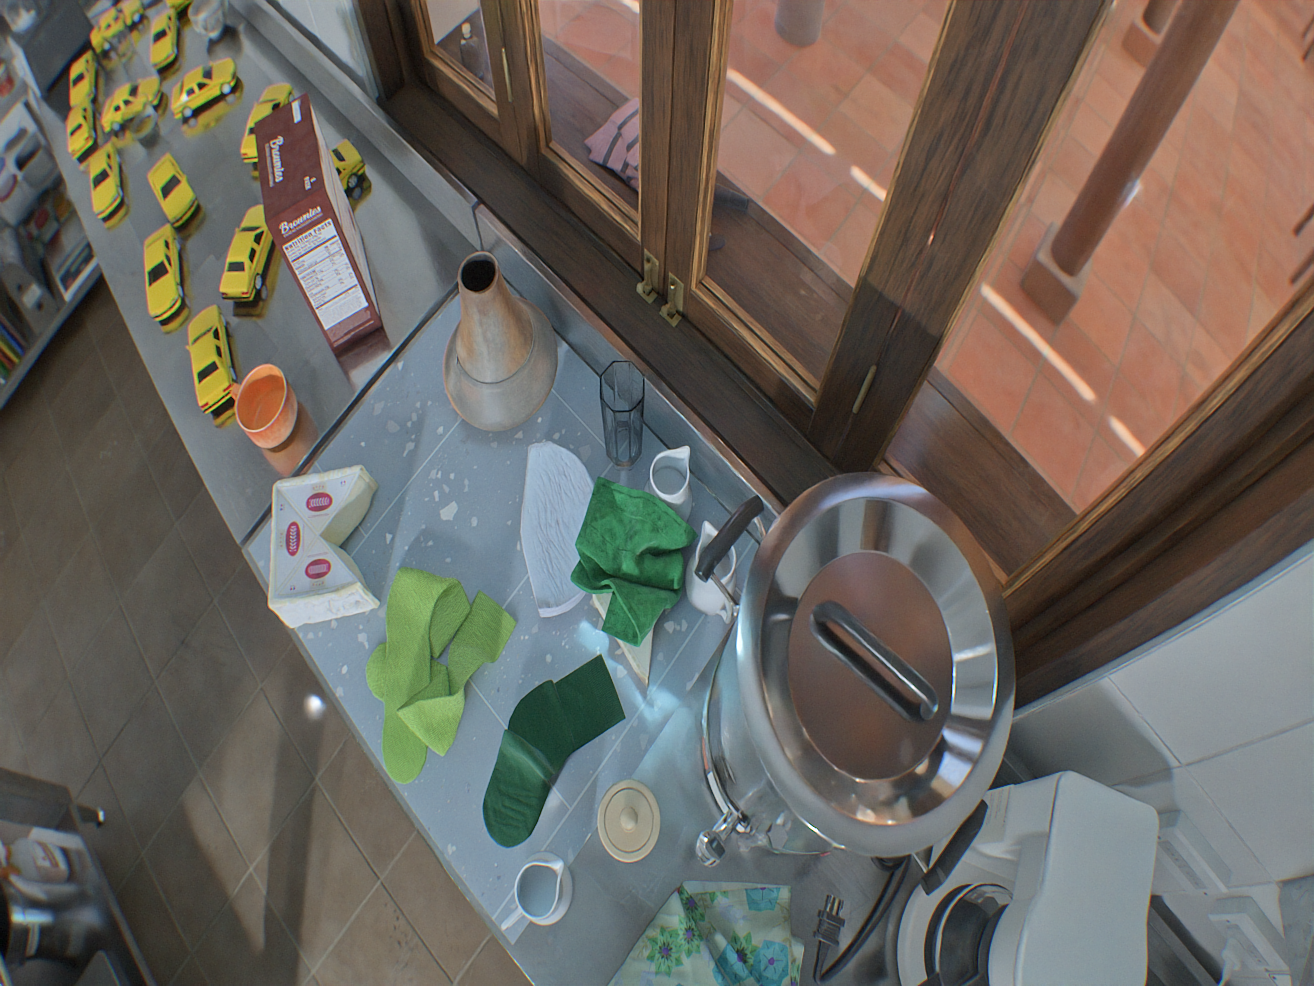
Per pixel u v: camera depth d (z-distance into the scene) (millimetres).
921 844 507
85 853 1443
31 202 2013
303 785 1737
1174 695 553
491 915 848
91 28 1493
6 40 1585
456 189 1114
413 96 1250
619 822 815
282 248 915
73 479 2029
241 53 1416
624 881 868
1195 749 561
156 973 1531
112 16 1442
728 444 1013
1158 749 612
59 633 1844
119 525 1975
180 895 1612
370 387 1121
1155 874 732
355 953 1598
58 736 1732
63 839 1448
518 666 959
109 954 1362
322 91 1339
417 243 1202
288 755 1762
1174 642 522
